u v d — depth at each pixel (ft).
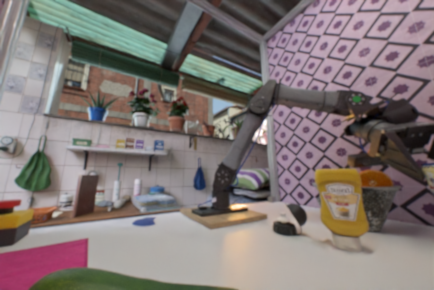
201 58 6.894
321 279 0.688
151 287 0.429
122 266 0.779
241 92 8.769
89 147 4.239
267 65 3.189
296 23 2.770
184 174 6.082
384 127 1.195
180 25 4.976
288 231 1.180
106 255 0.884
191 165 6.285
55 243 1.035
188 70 7.756
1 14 1.357
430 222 1.422
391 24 1.763
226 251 0.937
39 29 4.689
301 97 1.629
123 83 21.962
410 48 1.627
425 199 1.457
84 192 3.266
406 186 1.558
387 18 1.796
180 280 0.678
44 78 4.546
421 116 1.524
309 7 2.597
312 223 1.490
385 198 1.206
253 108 1.718
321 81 2.324
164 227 1.358
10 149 3.881
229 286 0.642
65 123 4.602
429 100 1.494
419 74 1.561
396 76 1.691
